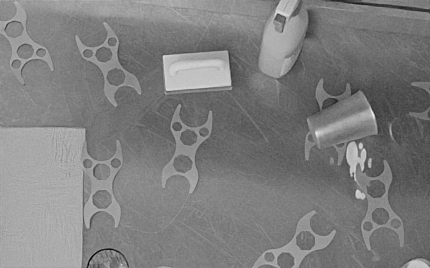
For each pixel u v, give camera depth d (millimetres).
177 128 1571
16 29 1618
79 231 1510
